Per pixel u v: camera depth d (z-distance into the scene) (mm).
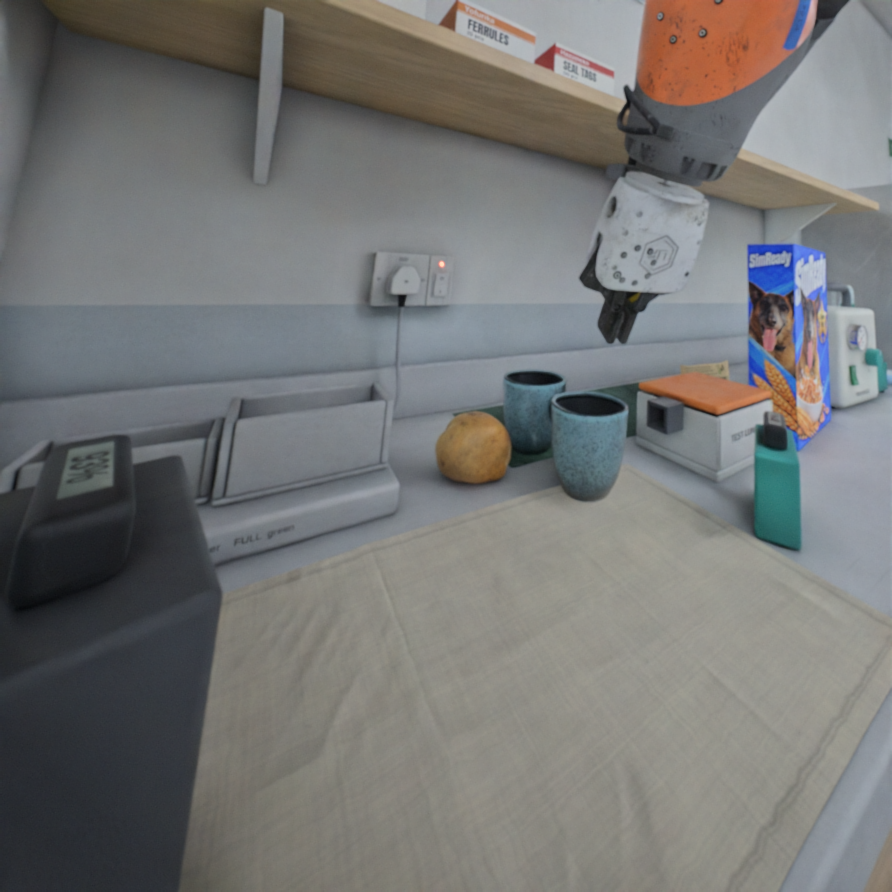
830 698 238
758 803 188
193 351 516
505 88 560
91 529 113
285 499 359
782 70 300
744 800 189
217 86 550
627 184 355
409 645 255
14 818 88
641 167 357
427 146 715
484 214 770
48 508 113
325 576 310
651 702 231
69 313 457
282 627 266
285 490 369
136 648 102
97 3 414
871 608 307
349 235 631
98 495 120
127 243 489
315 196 608
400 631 264
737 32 272
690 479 492
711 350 1124
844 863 176
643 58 322
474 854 165
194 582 117
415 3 523
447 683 235
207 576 120
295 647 252
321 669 240
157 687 104
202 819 173
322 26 435
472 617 281
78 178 469
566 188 892
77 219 466
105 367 470
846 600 313
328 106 628
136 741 101
